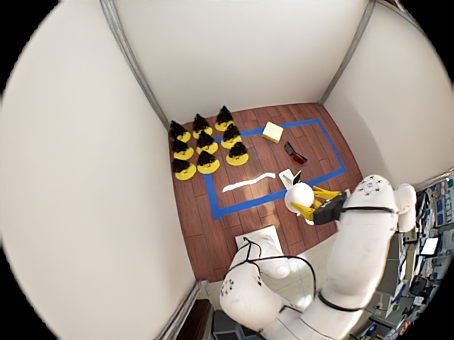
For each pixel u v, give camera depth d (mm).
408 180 297
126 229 247
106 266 141
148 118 525
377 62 273
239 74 587
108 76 229
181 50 393
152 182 463
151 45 321
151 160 496
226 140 773
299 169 709
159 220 431
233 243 588
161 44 335
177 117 752
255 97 768
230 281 175
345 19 211
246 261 211
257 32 375
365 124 562
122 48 257
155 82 490
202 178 698
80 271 81
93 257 122
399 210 166
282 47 454
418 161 216
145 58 362
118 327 69
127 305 128
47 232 52
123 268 181
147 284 223
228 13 280
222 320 773
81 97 144
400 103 252
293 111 859
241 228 612
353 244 92
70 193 118
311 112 863
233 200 659
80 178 148
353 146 721
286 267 297
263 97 781
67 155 120
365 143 605
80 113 149
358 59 388
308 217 249
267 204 649
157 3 168
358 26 211
